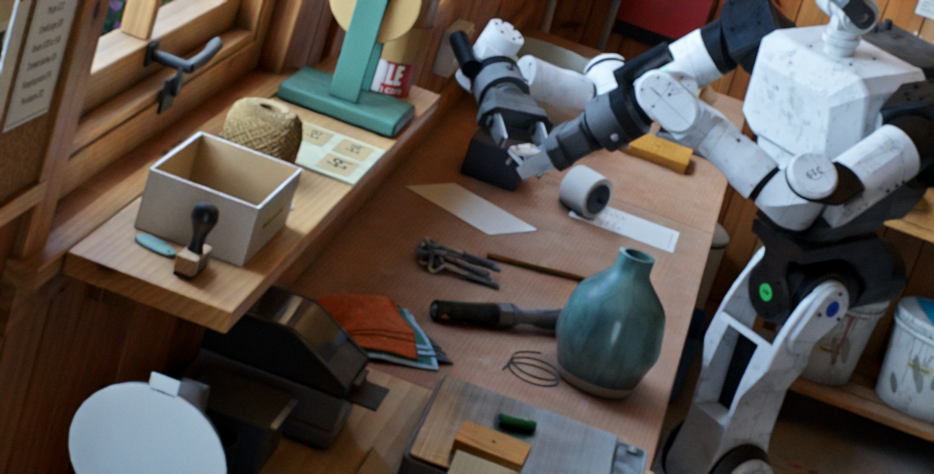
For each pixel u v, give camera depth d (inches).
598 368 126.64
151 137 90.21
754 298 145.24
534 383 126.68
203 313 75.24
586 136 131.11
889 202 140.74
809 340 143.20
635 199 171.01
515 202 160.01
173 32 92.57
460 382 114.70
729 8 144.45
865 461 231.94
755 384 143.52
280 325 103.70
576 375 127.66
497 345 130.85
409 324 126.63
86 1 69.83
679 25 242.91
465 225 151.05
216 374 102.25
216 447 68.48
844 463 229.39
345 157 95.72
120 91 87.56
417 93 110.58
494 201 158.59
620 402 128.34
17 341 78.14
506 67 139.75
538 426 112.37
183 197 79.16
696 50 145.46
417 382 121.40
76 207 79.76
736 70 244.69
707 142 128.48
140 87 89.01
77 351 87.19
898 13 239.85
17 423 82.06
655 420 127.37
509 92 138.37
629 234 161.35
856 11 134.39
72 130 73.88
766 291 144.10
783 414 237.70
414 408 113.64
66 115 72.57
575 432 113.18
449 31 163.61
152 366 102.36
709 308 251.51
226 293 76.52
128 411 68.69
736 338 147.03
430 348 124.88
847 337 233.22
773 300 143.64
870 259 144.77
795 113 137.28
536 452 109.08
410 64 107.67
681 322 145.90
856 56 137.86
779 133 138.80
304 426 104.71
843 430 238.91
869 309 232.45
